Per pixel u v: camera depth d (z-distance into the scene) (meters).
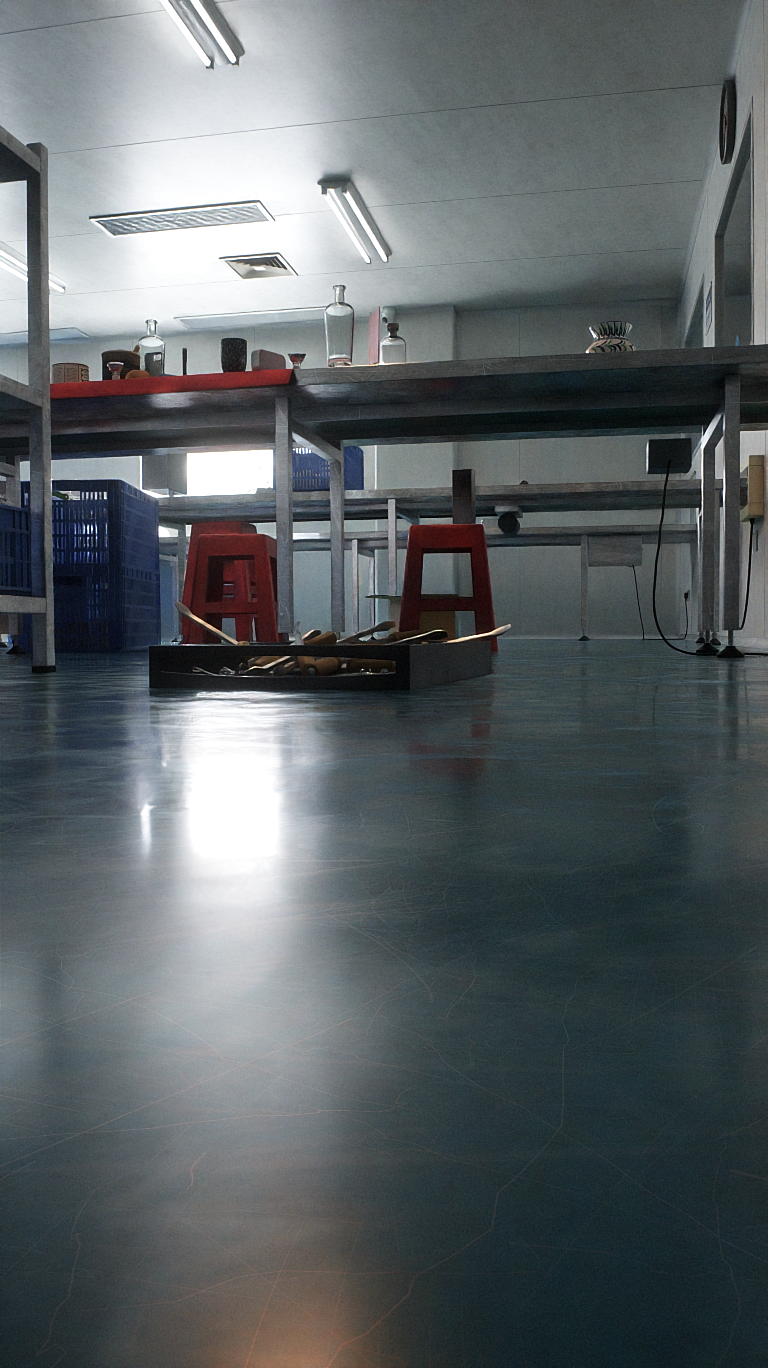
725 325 5.881
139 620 4.344
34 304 1.946
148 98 5.226
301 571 9.274
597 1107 0.161
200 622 1.643
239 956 0.239
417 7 4.465
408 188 6.352
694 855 0.342
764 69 4.047
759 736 0.719
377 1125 0.156
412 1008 0.205
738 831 0.382
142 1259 0.122
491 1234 0.127
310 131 5.604
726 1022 0.196
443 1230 0.128
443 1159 0.146
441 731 0.772
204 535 4.194
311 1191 0.137
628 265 7.721
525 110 5.383
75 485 4.058
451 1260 0.122
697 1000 0.208
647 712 0.935
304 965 0.232
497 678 1.619
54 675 1.843
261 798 0.466
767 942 0.246
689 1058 0.179
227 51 4.680
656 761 0.587
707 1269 0.119
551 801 0.453
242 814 0.425
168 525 5.995
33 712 0.981
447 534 3.861
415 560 3.862
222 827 0.397
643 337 8.601
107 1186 0.139
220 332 9.316
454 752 0.638
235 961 0.235
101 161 5.932
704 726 0.797
